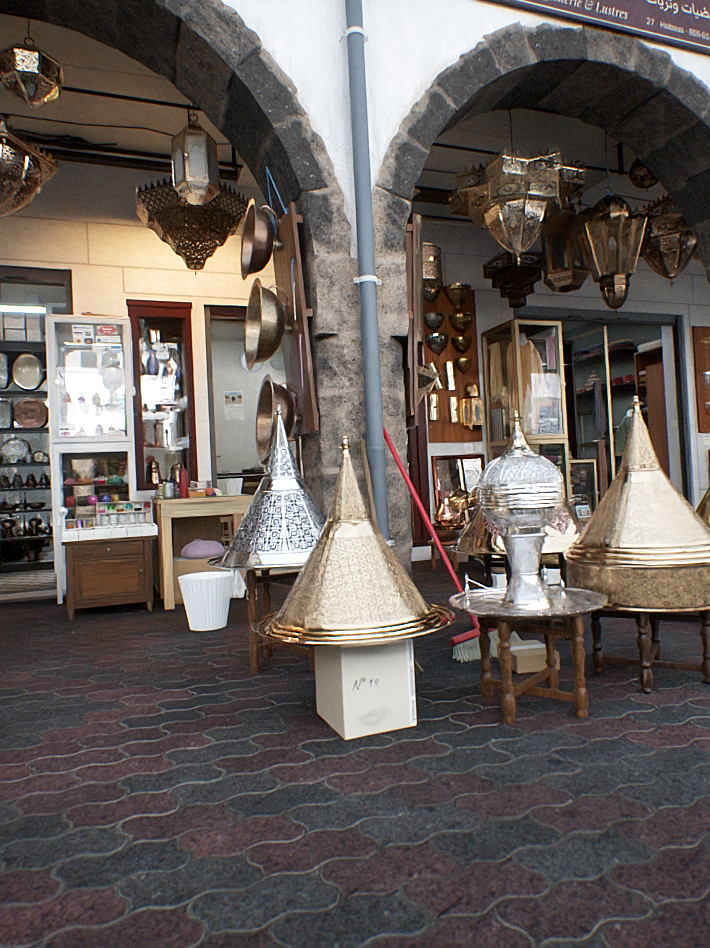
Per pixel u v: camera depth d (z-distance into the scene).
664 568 1.924
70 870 1.208
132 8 2.834
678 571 1.919
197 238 3.850
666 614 2.134
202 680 2.382
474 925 1.004
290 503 2.436
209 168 3.357
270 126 2.903
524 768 1.535
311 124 2.956
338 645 1.620
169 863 1.213
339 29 3.022
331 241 2.958
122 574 3.782
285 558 2.319
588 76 3.663
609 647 2.564
